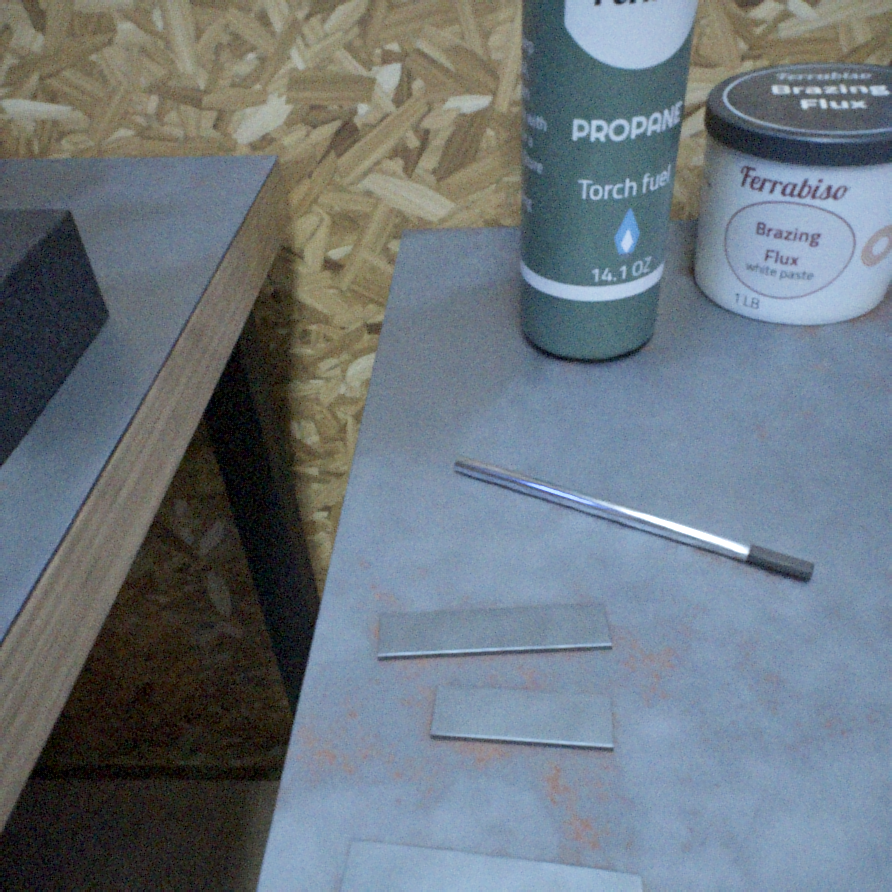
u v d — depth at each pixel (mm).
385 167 558
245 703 965
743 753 267
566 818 254
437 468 382
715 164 441
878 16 490
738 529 342
